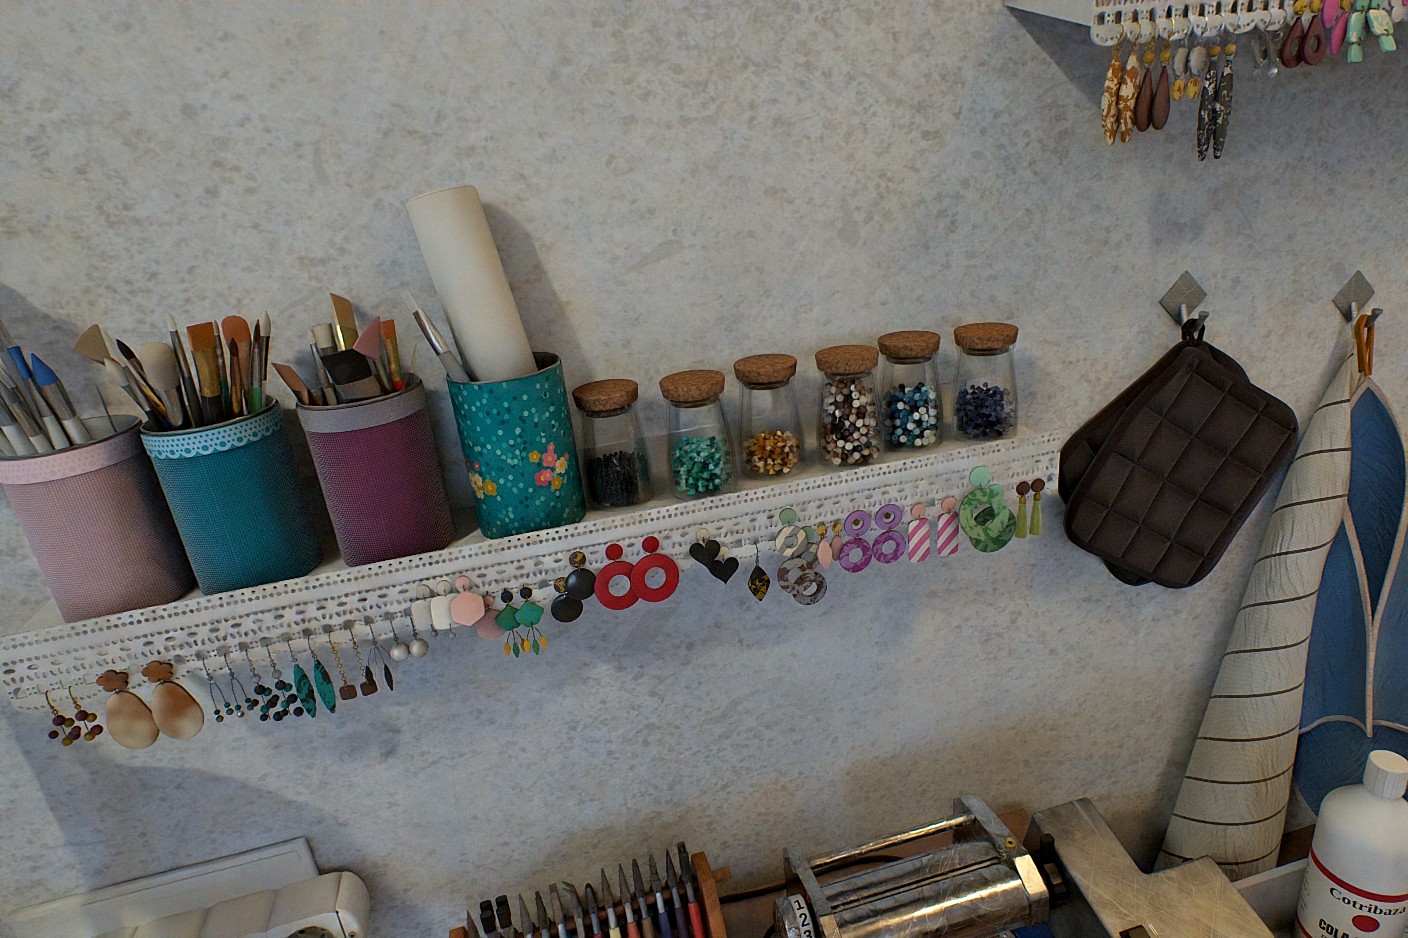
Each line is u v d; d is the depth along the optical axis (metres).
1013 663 0.815
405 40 0.512
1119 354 0.722
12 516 0.548
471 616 0.530
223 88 0.497
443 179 0.543
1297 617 0.791
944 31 0.591
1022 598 0.789
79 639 0.488
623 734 0.728
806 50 0.572
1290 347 0.767
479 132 0.539
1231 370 0.741
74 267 0.509
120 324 0.525
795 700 0.763
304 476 0.586
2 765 0.602
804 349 0.647
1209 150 0.676
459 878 0.737
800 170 0.599
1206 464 0.760
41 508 0.471
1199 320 0.700
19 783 0.609
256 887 0.679
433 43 0.516
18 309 0.509
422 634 0.649
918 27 0.586
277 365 0.488
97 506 0.481
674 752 0.749
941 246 0.647
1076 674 0.842
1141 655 0.856
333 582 0.516
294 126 0.513
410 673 0.657
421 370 0.581
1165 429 0.734
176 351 0.456
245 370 0.518
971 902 0.634
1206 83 0.545
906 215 0.631
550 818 0.739
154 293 0.524
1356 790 0.717
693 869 0.724
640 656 0.705
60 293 0.512
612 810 0.754
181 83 0.491
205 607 0.511
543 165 0.555
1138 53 0.633
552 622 0.673
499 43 0.525
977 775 0.856
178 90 0.492
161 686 0.506
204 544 0.502
